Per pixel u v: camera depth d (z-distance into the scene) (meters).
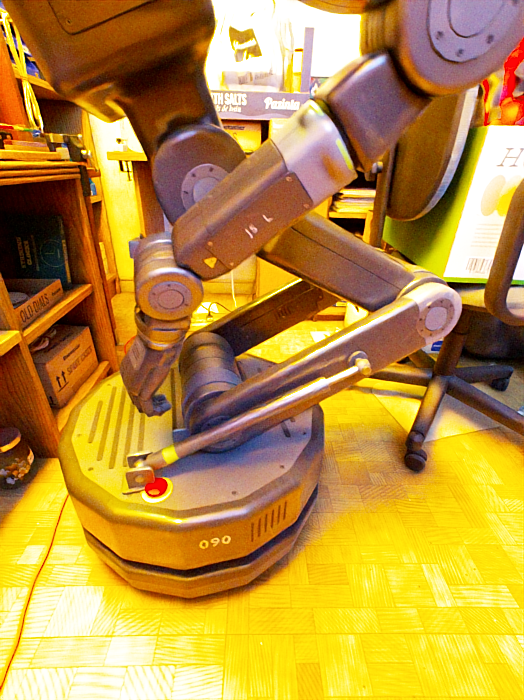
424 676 0.527
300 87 1.235
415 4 0.208
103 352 1.143
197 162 0.371
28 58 1.246
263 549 0.582
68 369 0.957
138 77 0.332
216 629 0.568
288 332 1.561
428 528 0.740
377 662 0.539
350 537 0.717
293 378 0.527
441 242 0.691
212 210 0.297
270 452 0.590
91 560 0.658
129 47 0.296
